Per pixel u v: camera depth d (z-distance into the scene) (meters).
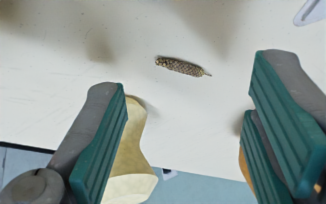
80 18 0.108
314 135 0.056
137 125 0.155
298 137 0.059
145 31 0.121
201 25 0.124
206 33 0.129
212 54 0.143
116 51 0.128
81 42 0.119
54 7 0.102
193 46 0.135
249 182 0.196
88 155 0.072
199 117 0.203
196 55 0.141
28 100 0.146
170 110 0.185
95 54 0.126
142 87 0.156
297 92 0.068
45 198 0.060
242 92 0.184
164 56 0.137
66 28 0.111
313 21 0.136
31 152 1.495
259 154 0.089
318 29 0.143
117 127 0.095
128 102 0.154
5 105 0.145
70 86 0.143
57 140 0.190
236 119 0.219
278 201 0.073
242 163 0.198
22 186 0.063
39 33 0.110
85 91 0.149
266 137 0.092
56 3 0.100
